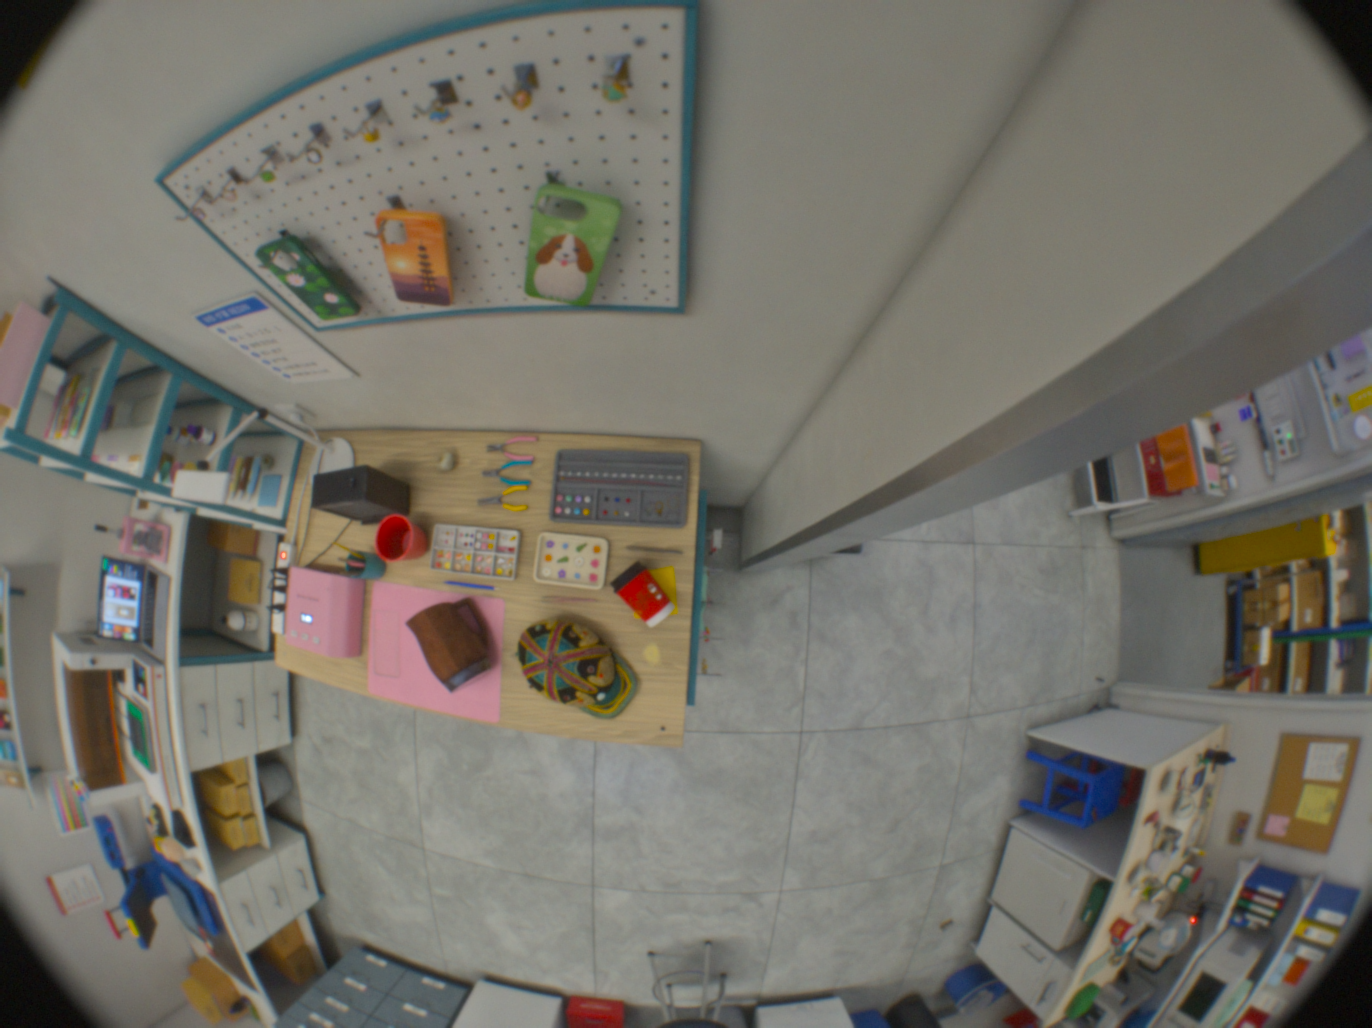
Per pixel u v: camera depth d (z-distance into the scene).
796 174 0.316
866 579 1.712
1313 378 0.435
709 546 1.283
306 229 0.310
